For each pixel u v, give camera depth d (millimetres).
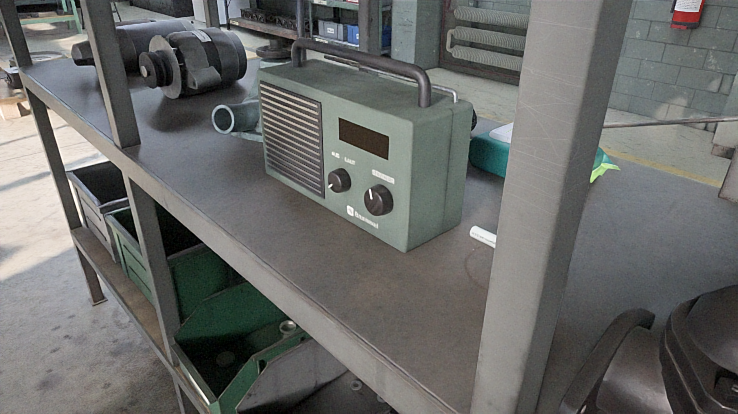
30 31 6335
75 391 1425
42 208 2352
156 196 787
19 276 1893
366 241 613
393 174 558
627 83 3583
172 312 1055
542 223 278
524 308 307
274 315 1226
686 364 304
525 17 3871
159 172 783
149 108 1060
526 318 309
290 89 657
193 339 1095
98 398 1405
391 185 567
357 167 603
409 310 503
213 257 1212
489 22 4115
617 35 242
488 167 780
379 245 606
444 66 4743
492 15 4057
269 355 964
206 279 1222
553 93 249
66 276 1895
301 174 699
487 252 594
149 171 788
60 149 2977
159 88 1192
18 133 3204
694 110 3326
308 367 1001
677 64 3315
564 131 251
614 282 544
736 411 272
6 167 2750
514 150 277
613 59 248
